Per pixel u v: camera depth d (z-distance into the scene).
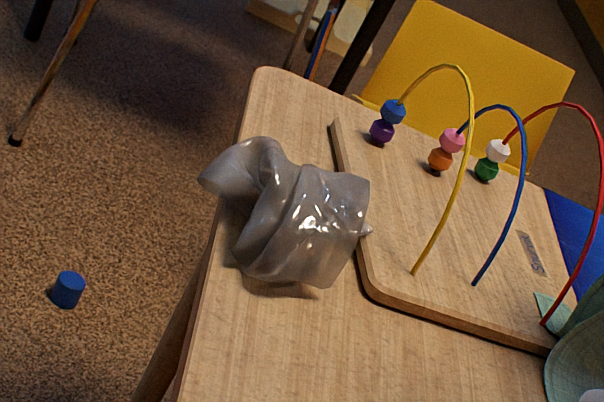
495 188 1.034
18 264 1.467
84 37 2.147
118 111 1.958
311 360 0.695
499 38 1.371
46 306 1.422
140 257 1.615
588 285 0.986
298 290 0.757
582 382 0.828
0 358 1.301
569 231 1.073
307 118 1.007
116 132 1.891
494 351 0.810
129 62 2.146
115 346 1.421
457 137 0.971
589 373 0.839
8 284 1.422
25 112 1.690
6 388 1.265
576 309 0.830
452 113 1.405
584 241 1.069
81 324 1.425
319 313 0.745
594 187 2.801
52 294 1.434
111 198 1.711
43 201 1.617
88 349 1.391
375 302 0.791
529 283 0.897
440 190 0.970
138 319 1.491
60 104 1.882
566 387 0.812
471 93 0.827
